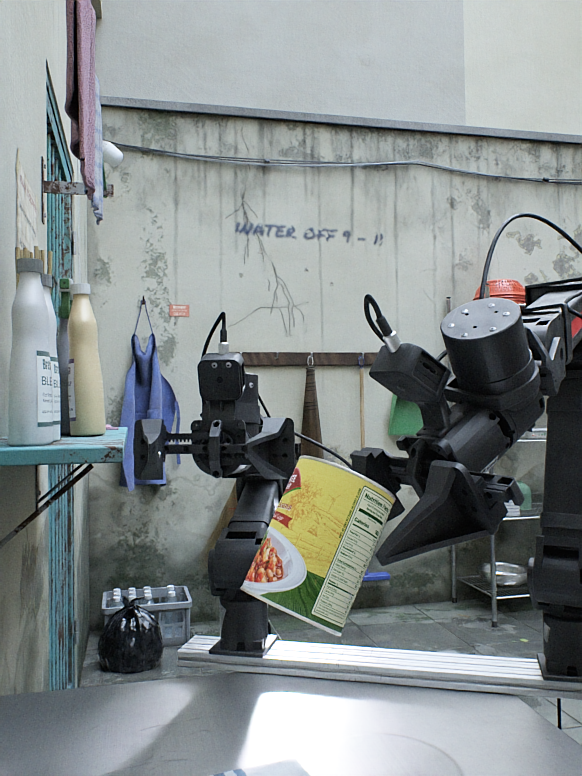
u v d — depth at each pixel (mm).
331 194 3724
